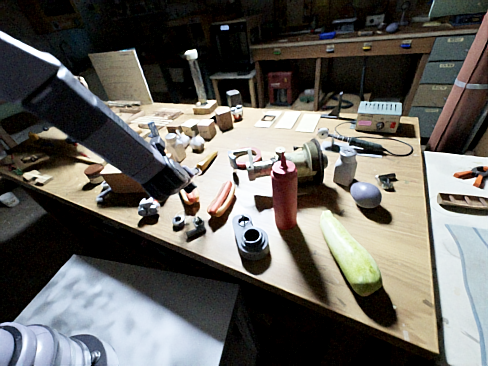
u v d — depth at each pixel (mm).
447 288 406
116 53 1257
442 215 522
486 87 615
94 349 483
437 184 596
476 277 412
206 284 605
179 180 361
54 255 1625
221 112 934
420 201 537
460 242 466
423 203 531
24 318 606
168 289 610
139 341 523
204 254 511
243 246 476
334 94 2357
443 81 1581
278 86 2247
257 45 1974
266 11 2322
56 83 223
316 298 407
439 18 1711
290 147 797
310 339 1023
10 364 325
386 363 805
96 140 272
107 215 662
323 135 734
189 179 425
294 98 2372
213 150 859
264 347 1026
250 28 2125
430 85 1627
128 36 3261
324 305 396
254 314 1051
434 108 1703
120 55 1252
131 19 3089
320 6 2081
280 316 915
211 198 653
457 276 419
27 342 349
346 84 2425
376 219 516
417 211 517
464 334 354
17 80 206
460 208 530
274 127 929
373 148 689
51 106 232
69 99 236
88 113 251
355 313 380
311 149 551
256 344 868
